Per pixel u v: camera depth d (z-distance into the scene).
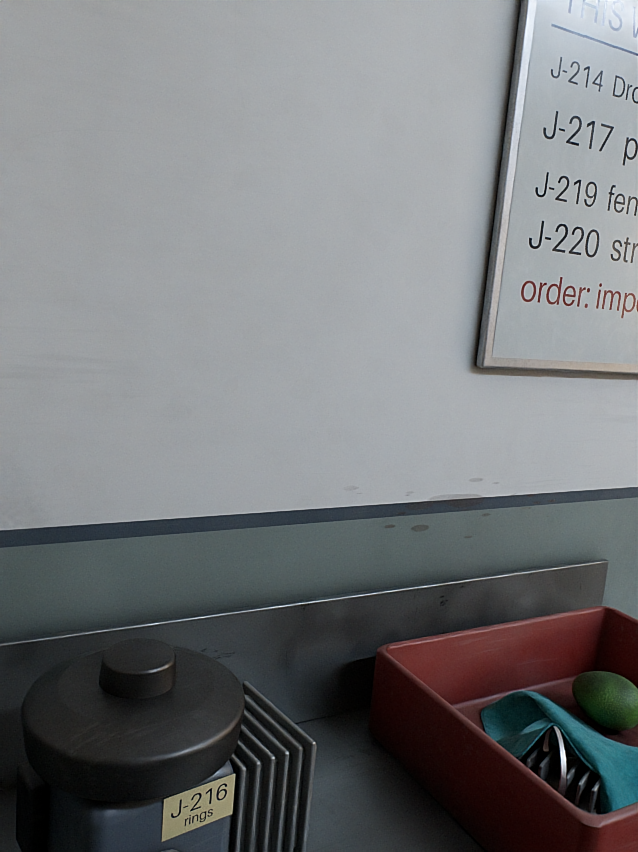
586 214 0.995
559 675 1.064
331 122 0.811
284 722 0.660
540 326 0.993
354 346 0.879
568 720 0.861
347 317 0.867
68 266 0.709
